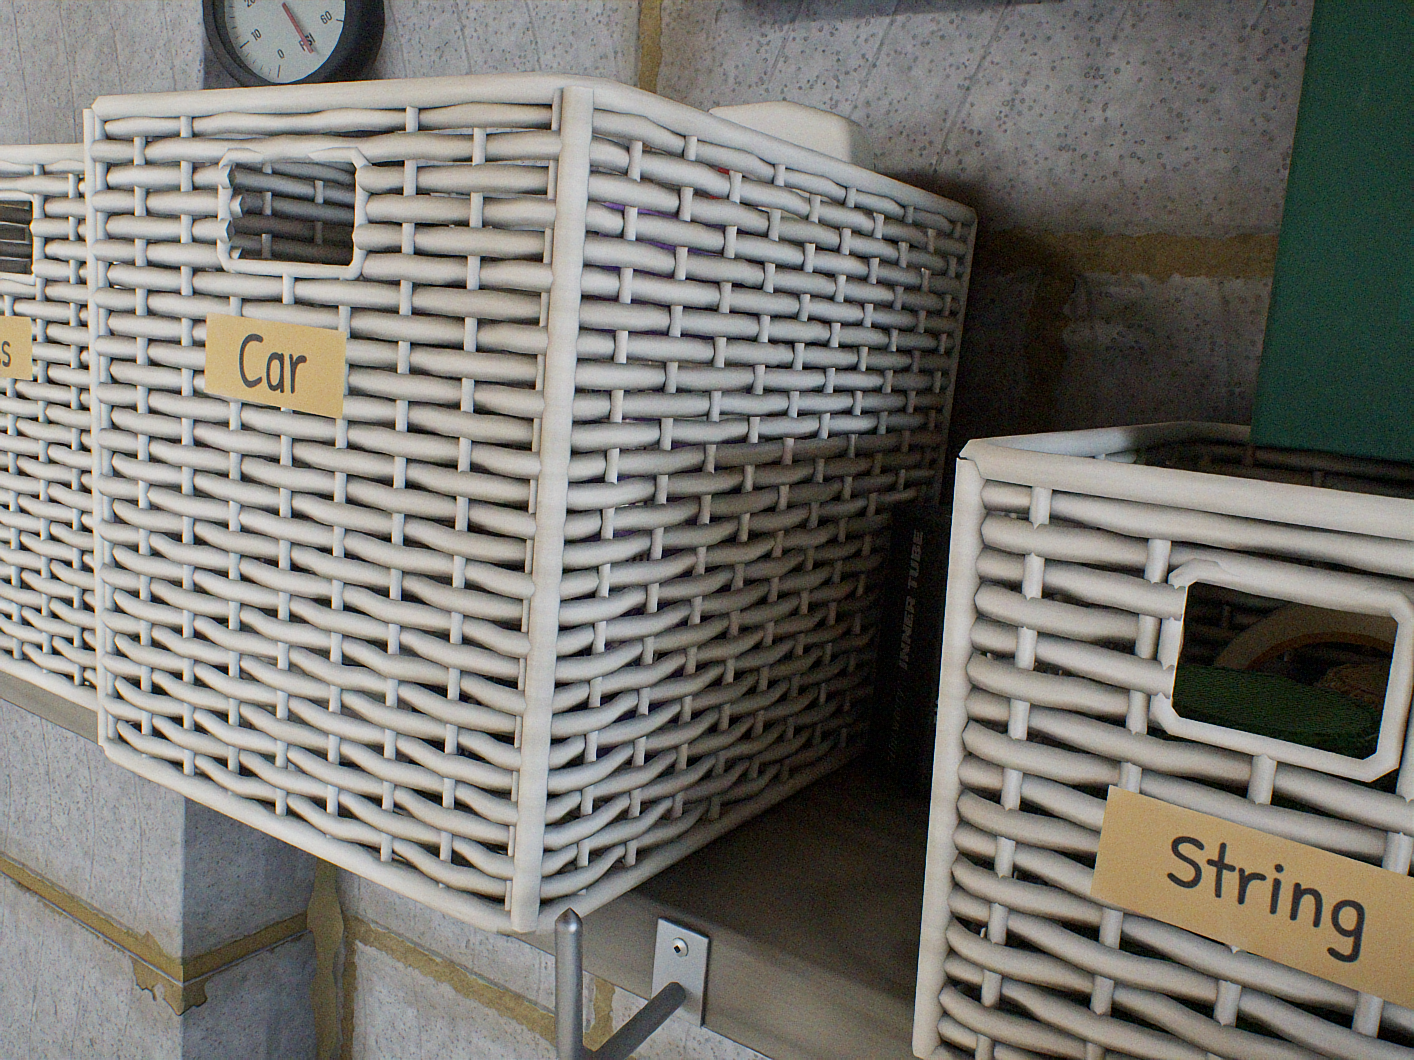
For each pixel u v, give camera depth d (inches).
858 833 16.33
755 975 13.16
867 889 14.69
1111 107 18.93
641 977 14.09
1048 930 10.19
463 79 11.80
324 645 13.99
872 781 18.30
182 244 14.52
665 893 14.15
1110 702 9.71
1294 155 12.58
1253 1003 9.36
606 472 12.48
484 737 12.68
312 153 13.13
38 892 31.92
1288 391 12.77
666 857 14.60
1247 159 17.90
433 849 14.29
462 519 12.50
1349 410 12.46
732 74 22.72
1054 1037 10.28
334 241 19.12
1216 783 9.98
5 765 32.12
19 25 28.96
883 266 17.17
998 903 10.37
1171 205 18.55
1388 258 12.16
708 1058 24.93
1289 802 9.76
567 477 11.96
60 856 30.88
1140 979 9.73
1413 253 12.02
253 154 13.67
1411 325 12.10
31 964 32.20
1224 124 18.04
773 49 22.19
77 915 30.88
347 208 19.23
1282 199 17.69
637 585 13.23
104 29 27.00
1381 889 8.55
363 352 12.99
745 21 22.48
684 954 13.56
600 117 11.49
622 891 13.90
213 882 28.61
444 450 12.57
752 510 15.00
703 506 14.14
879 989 12.48
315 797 14.38
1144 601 9.35
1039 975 10.25
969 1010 10.59
